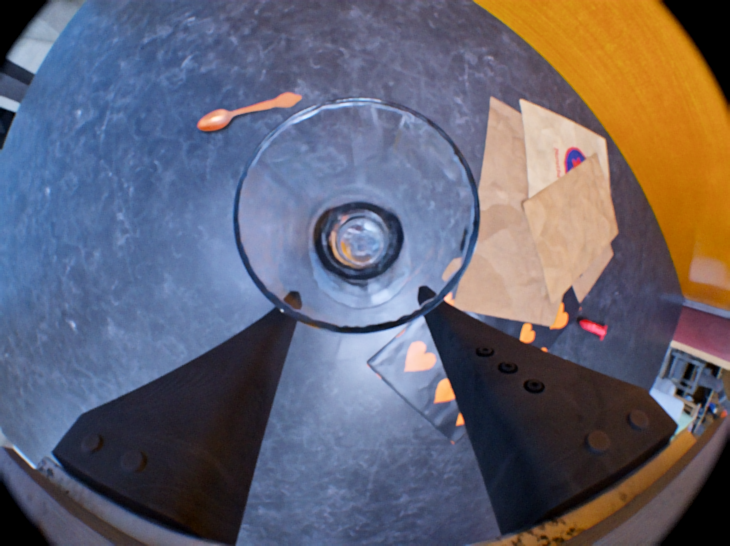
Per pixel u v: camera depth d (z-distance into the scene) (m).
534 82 0.316
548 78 0.319
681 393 2.262
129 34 0.205
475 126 0.310
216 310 0.291
